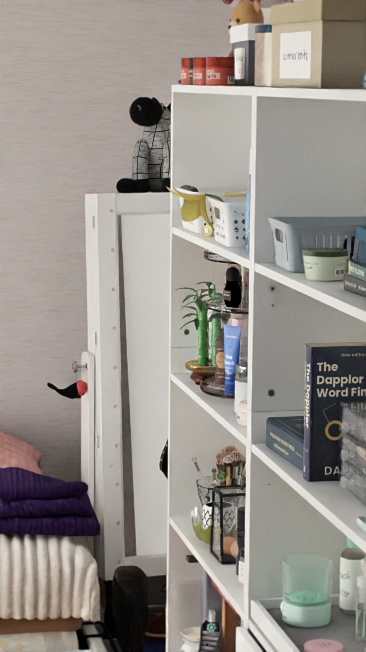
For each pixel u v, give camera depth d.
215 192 3.815
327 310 3.277
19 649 4.486
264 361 3.266
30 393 5.400
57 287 5.369
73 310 5.390
